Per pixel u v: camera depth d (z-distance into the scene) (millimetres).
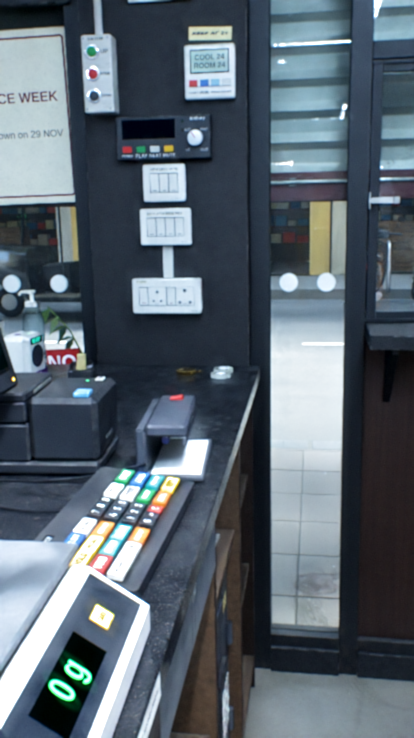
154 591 775
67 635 589
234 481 1545
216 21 1704
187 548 870
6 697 503
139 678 634
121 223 1837
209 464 1150
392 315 1845
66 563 650
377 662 2037
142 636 656
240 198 1783
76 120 1842
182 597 764
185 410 1134
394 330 1731
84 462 1102
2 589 604
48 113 1872
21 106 1878
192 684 1205
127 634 630
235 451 1269
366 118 1746
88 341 1963
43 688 527
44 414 1087
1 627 550
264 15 1729
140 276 1859
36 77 1857
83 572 673
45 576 624
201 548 887
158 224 1793
